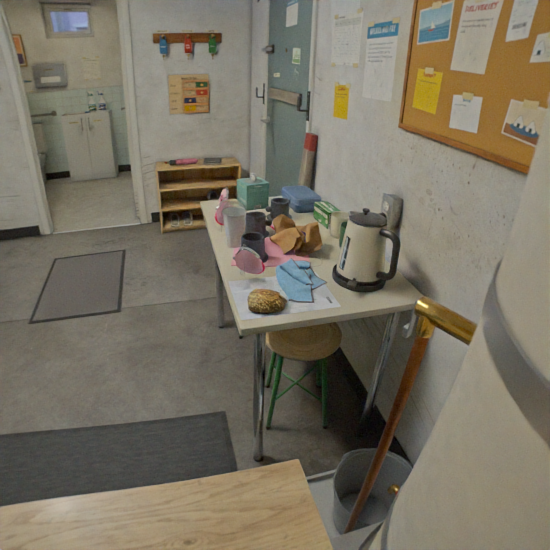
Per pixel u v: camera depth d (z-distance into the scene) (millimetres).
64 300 2358
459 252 1005
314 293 1168
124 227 3410
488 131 816
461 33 830
